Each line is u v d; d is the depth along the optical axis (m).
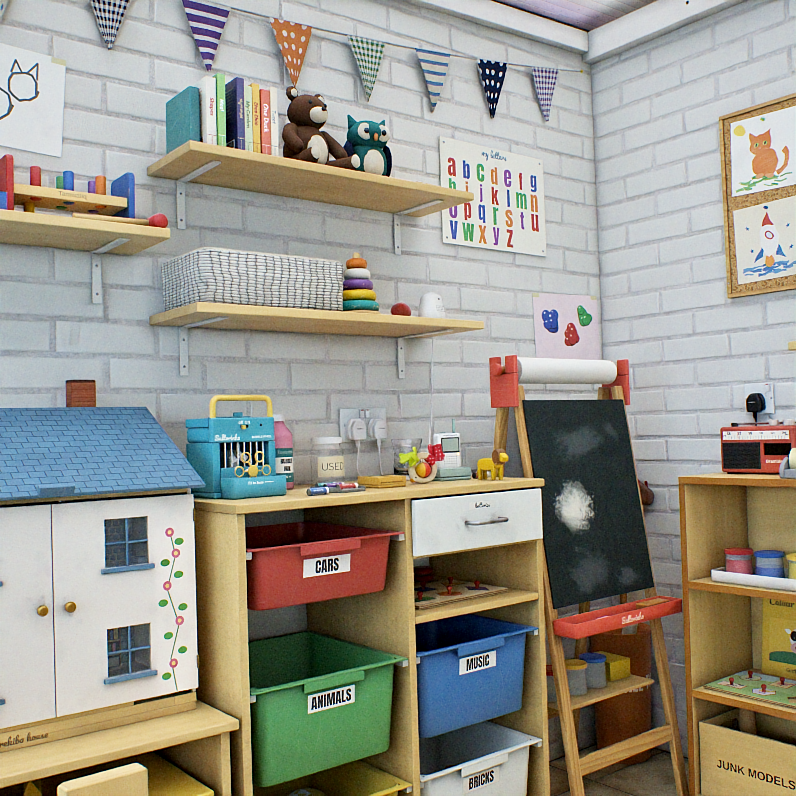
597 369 2.481
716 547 2.417
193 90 1.863
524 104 2.750
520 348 2.686
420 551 1.875
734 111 2.549
